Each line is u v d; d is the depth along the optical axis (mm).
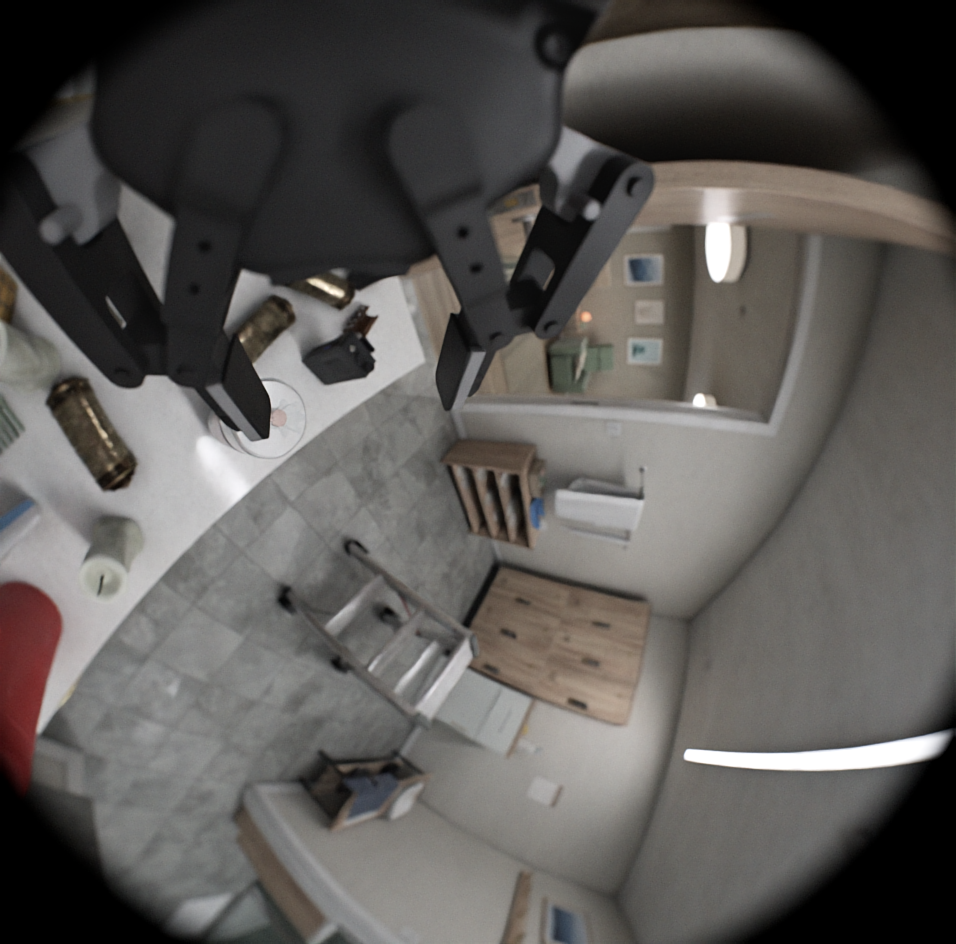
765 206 185
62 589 89
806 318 522
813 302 467
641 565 2002
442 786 1547
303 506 1086
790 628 712
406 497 1679
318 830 621
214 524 751
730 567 1485
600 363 4106
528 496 1773
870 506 389
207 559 724
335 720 1234
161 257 143
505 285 54
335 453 1205
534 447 1762
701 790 663
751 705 736
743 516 1224
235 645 789
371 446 1391
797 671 540
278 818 550
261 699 850
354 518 1345
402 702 739
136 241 112
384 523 1538
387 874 494
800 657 562
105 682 304
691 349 3379
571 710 1739
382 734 1632
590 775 1365
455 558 2304
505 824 1174
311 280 282
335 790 998
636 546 1900
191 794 390
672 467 1355
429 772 1583
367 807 881
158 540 195
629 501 1433
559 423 1601
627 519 1515
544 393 4010
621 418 1349
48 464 86
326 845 540
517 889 546
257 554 904
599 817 1034
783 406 779
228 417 73
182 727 498
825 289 407
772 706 583
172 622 580
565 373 3868
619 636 1974
